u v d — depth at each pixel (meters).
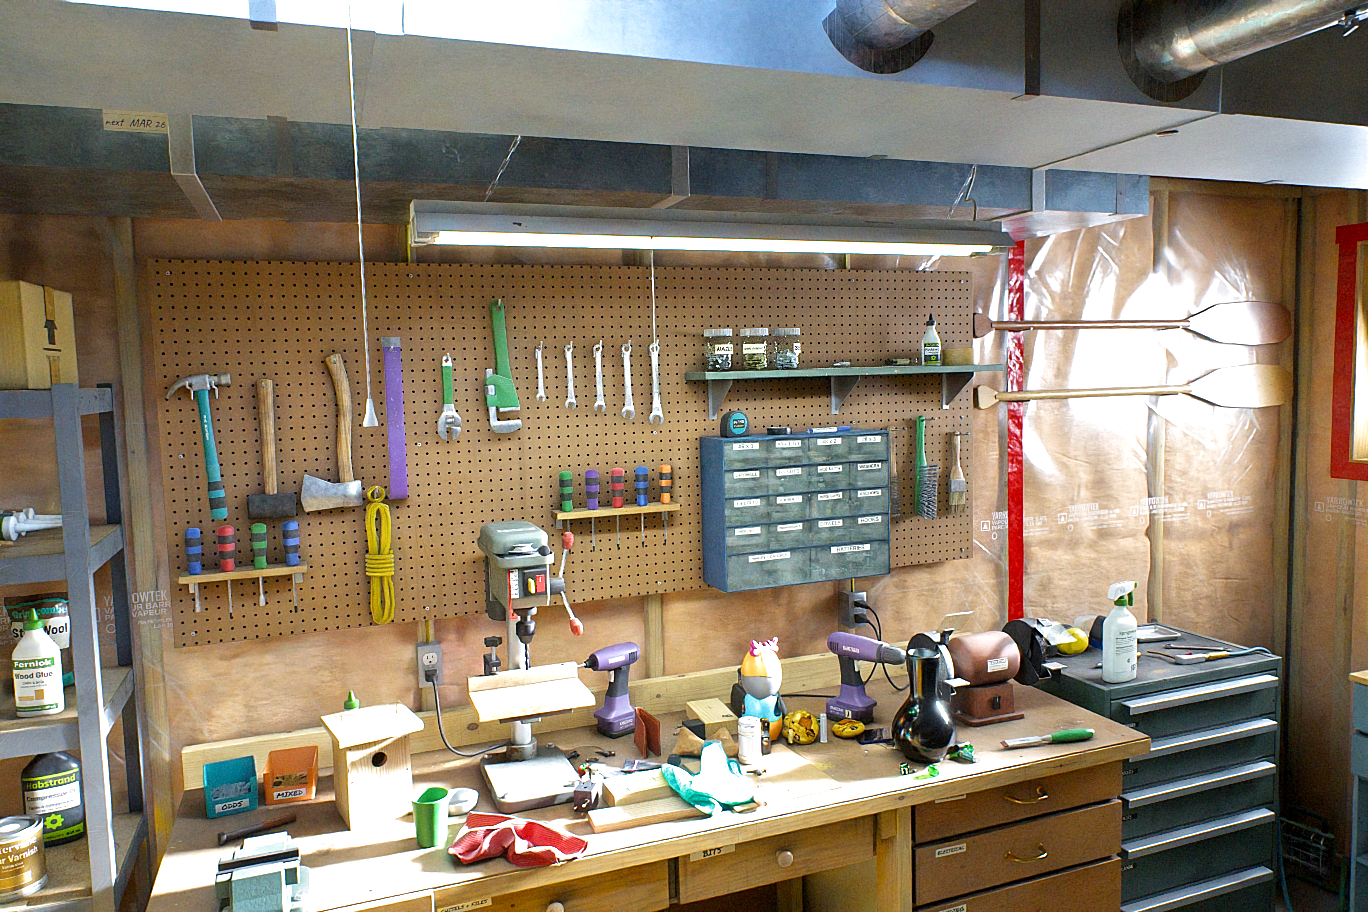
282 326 2.202
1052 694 2.779
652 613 2.622
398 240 2.339
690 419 2.579
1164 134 1.551
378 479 2.301
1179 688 2.692
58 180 1.690
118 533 2.056
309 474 2.245
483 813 1.968
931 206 2.223
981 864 2.254
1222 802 2.782
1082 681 2.666
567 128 1.430
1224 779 2.730
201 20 0.971
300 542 2.248
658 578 2.577
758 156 2.045
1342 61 1.527
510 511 2.421
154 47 1.040
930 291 2.822
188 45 1.037
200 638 2.186
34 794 1.985
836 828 2.079
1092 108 1.399
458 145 1.821
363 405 2.278
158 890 1.747
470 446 2.374
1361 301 3.236
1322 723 3.429
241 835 1.934
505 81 1.196
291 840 1.924
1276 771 2.855
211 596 2.188
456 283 2.335
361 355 2.268
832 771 2.185
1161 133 1.546
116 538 2.034
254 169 1.701
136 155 1.635
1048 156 1.717
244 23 0.982
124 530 2.109
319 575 2.268
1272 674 2.820
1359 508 3.262
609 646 2.440
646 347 2.520
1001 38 1.293
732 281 2.595
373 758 2.091
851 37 1.211
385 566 2.260
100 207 1.953
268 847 1.633
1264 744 2.828
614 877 1.901
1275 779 2.855
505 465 2.408
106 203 1.914
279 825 1.986
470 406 2.367
